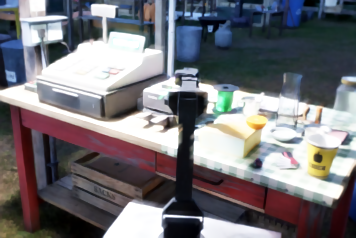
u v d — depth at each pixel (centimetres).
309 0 1566.5
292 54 694.6
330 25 1121.6
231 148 124.9
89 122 150.9
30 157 194.8
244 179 118.1
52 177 228.8
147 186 178.0
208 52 685.8
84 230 209.2
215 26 768.4
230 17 1023.3
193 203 92.7
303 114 153.4
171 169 140.3
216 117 158.6
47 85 163.0
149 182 180.7
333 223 175.1
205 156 124.7
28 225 205.7
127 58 167.4
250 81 504.2
